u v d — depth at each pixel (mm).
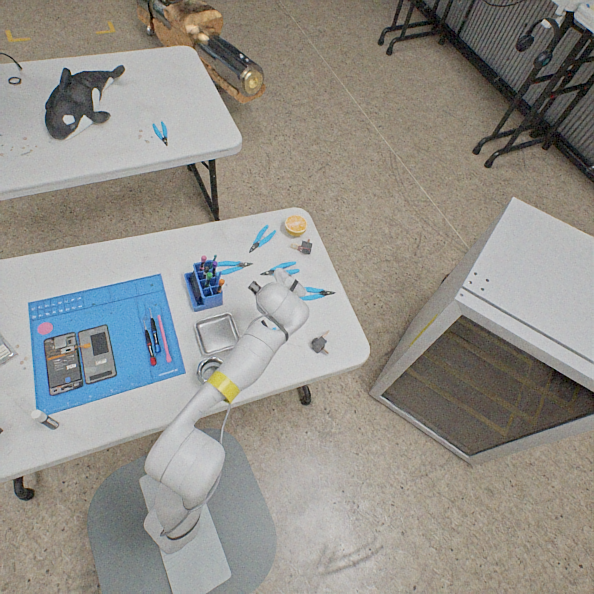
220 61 2272
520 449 1416
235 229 1405
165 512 770
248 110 2657
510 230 1227
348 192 2409
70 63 1715
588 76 2537
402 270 2176
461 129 2813
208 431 1380
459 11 3178
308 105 2753
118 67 1647
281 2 3323
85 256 1285
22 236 2007
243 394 1130
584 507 1701
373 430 1744
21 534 1442
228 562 1214
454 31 3265
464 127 2827
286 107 2716
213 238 1376
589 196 2621
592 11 1885
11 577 1386
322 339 1203
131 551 1202
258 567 1216
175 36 2480
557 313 1099
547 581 1558
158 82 1728
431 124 2804
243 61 2203
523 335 1053
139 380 1115
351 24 3291
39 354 1120
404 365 1465
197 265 1242
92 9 2963
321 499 1593
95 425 1051
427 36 3169
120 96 1658
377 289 2098
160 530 947
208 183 2315
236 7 3210
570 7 1950
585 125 2634
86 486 1528
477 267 1144
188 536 936
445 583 1513
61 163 1455
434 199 2461
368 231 2281
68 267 1260
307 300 1298
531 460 1765
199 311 1238
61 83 1485
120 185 2232
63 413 1057
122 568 1181
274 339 767
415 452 1721
